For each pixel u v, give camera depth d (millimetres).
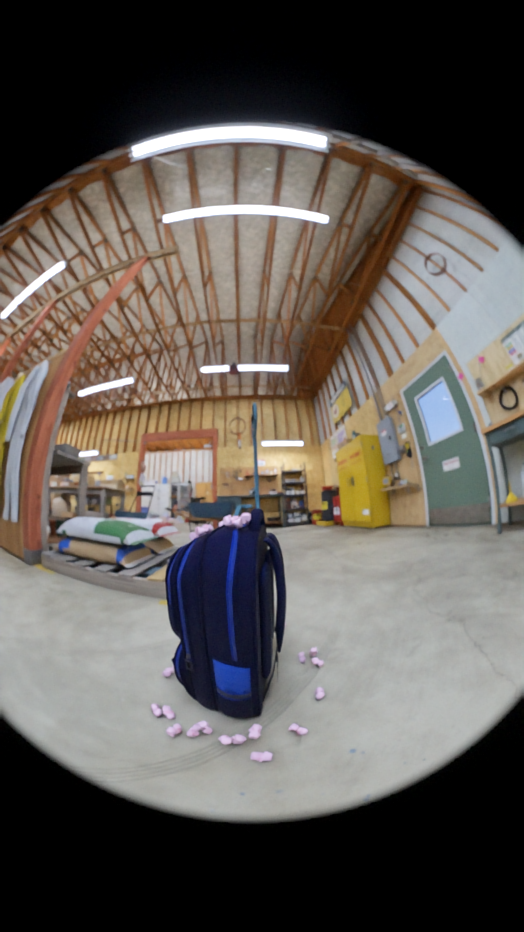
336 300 3337
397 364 2386
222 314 4584
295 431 6349
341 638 433
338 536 2591
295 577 1115
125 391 7476
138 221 1003
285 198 935
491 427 760
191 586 268
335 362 4527
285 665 352
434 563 782
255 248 2195
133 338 5008
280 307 4292
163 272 2532
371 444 3061
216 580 262
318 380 5902
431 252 691
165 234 1423
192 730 122
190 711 181
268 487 5763
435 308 1228
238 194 877
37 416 876
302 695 232
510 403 648
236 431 6270
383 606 555
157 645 408
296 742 104
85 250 1072
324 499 4639
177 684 260
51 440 1005
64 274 1328
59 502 2680
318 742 94
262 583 286
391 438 2640
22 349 1217
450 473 1601
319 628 519
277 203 936
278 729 142
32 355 3244
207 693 205
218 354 6688
